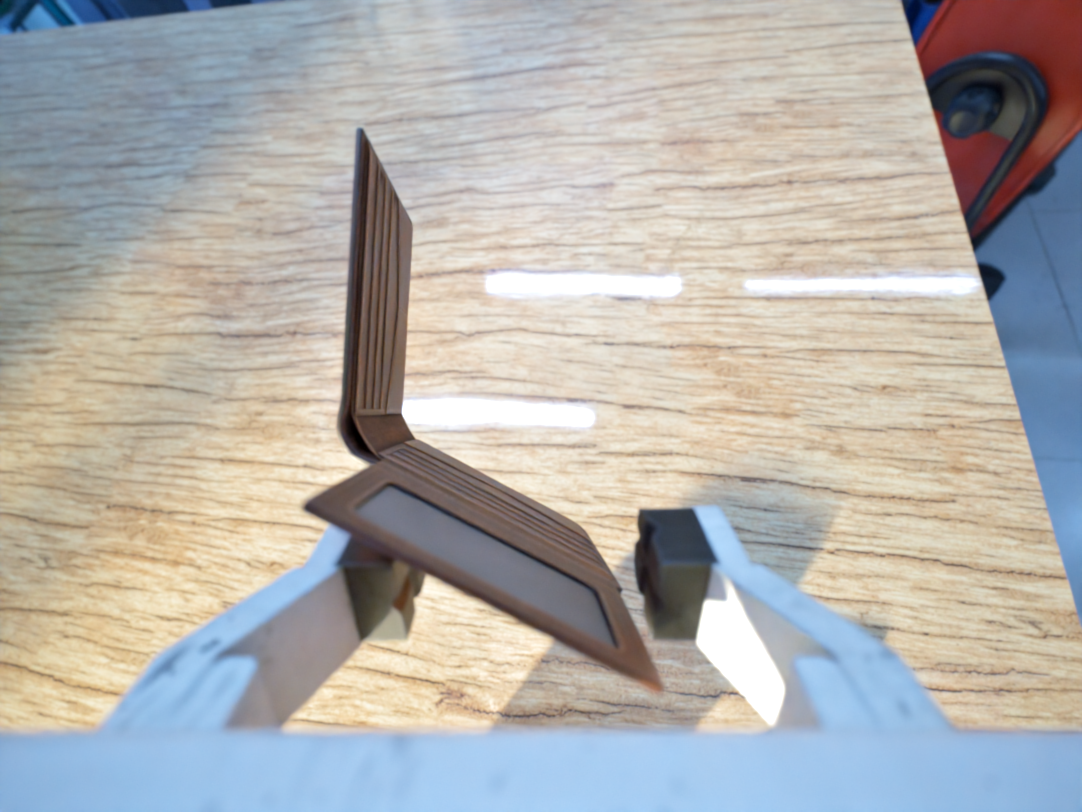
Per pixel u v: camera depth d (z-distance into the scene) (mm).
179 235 369
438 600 236
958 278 262
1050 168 1074
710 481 239
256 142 400
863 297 266
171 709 55
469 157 356
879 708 53
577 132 349
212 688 57
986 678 193
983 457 225
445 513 94
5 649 260
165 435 299
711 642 80
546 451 258
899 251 273
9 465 307
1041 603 200
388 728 218
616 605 92
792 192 300
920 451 230
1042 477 888
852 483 229
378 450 115
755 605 69
